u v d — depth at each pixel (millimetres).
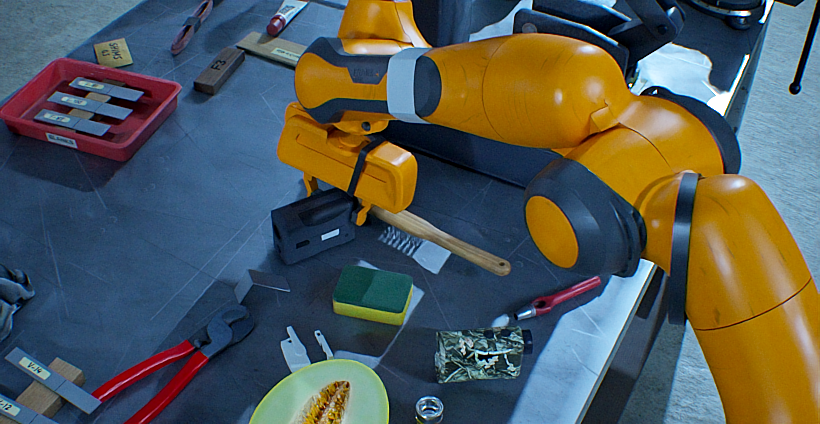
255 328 1246
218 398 1161
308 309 1272
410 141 1507
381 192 1273
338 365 1111
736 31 1823
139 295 1285
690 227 745
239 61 1693
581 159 805
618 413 1925
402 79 956
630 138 811
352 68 1025
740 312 733
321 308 1273
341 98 1047
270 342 1229
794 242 750
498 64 888
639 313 2129
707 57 1747
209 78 1634
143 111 1591
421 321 1258
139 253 1345
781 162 2888
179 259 1338
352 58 1028
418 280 1313
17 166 1488
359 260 1341
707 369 2283
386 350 1221
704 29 1823
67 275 1311
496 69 888
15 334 1229
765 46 3397
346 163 1284
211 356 1195
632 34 1226
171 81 1592
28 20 3479
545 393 1172
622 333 1335
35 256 1338
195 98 1625
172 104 1579
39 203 1422
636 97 858
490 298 1290
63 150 1519
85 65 1632
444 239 1319
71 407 1144
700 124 831
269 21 1815
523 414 1149
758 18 1865
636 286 1308
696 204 746
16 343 1217
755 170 2856
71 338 1226
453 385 1181
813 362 729
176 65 1702
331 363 1113
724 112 1618
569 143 860
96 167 1487
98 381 1175
